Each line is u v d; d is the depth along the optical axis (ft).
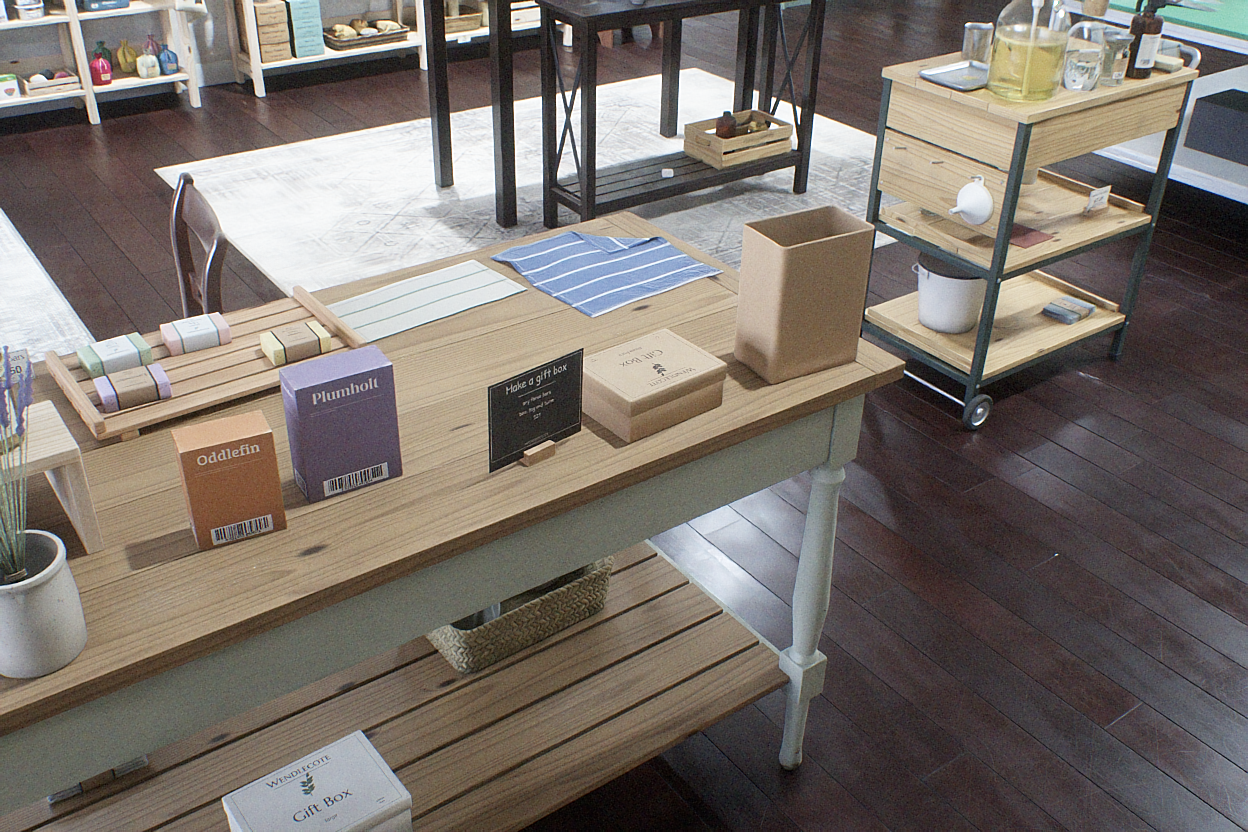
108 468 4.932
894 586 8.670
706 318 6.181
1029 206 10.993
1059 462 10.090
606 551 5.280
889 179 10.458
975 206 9.624
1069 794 7.075
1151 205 10.831
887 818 6.902
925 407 10.814
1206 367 11.546
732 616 7.232
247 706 4.466
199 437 4.334
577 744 6.343
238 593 4.282
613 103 18.256
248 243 13.577
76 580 4.325
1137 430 10.546
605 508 5.153
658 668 6.840
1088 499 9.640
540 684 6.715
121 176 15.323
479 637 6.622
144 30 17.838
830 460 5.954
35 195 14.725
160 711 4.243
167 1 17.074
